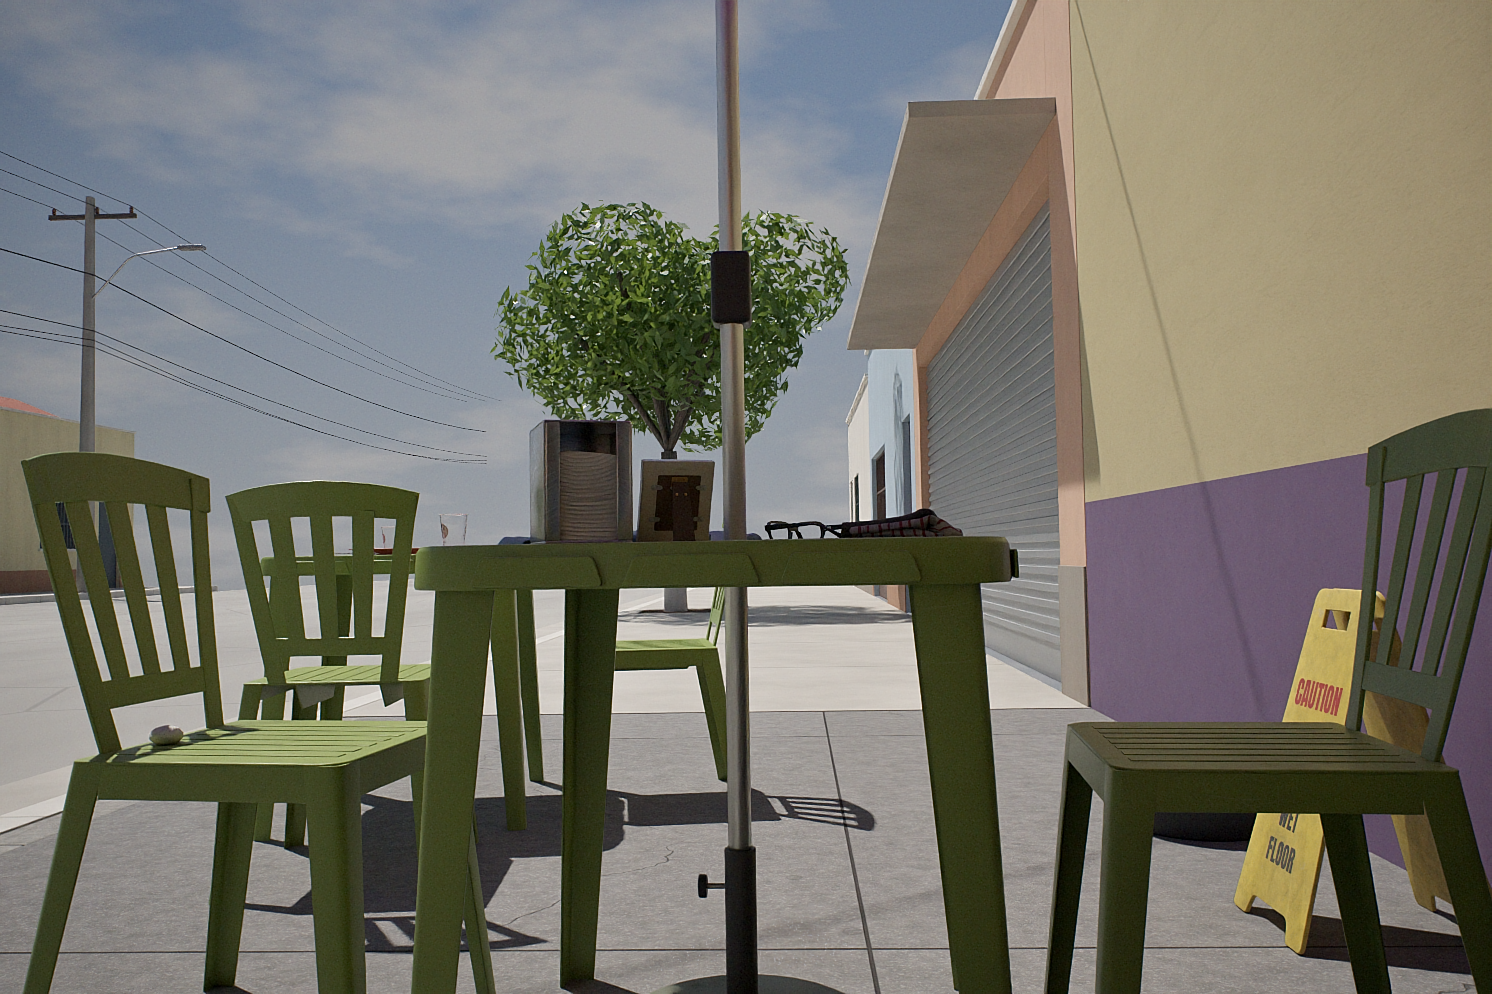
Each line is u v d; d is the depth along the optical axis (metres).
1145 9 4.163
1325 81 2.790
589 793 1.926
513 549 1.277
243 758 1.523
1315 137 2.848
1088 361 5.047
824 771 3.729
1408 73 2.418
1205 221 3.606
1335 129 2.743
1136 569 4.398
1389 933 2.086
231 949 1.919
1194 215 3.702
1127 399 4.474
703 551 1.247
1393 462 1.636
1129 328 4.431
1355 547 2.684
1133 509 4.422
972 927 1.218
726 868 1.562
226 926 1.918
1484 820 2.199
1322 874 2.468
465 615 1.318
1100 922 1.358
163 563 1.808
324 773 1.469
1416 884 2.234
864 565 1.220
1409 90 2.416
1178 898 2.316
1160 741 1.528
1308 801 1.322
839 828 2.953
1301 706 2.195
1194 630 3.773
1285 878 2.088
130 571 1.733
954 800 1.232
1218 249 3.502
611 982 1.910
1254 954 1.990
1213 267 3.545
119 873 2.636
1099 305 4.851
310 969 1.994
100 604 1.651
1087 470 5.098
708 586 1.244
